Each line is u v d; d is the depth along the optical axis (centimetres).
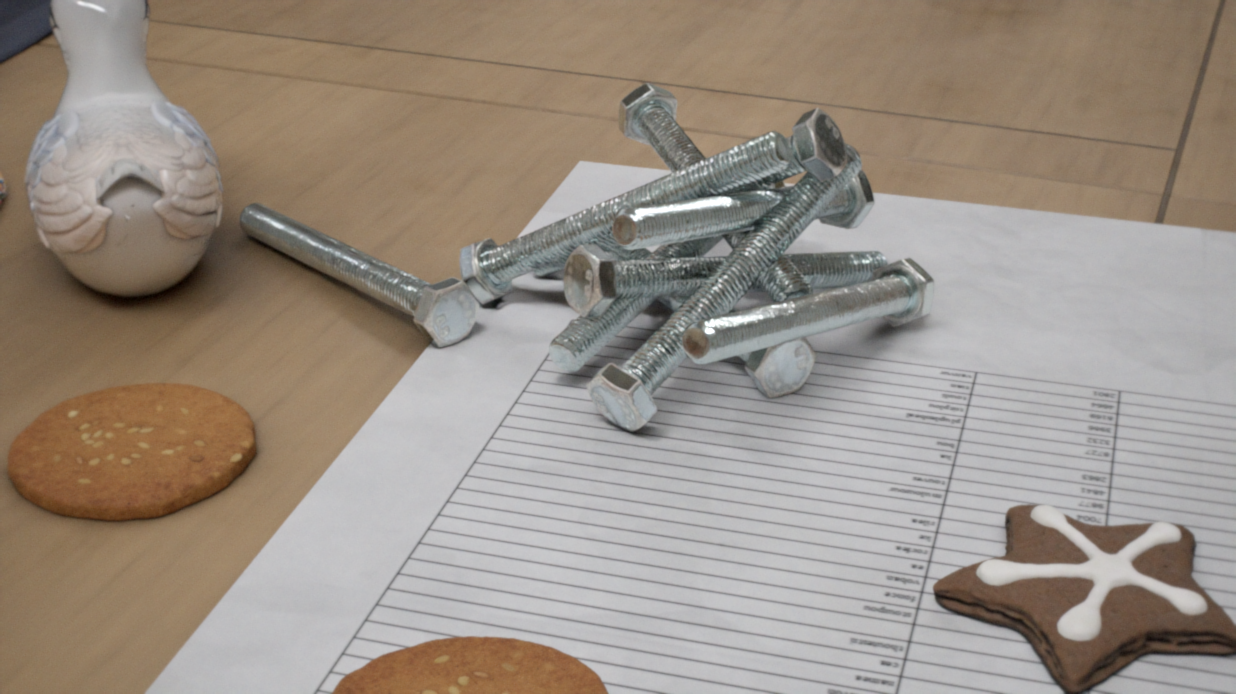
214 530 48.1
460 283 56.6
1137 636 42.7
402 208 66.8
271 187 68.6
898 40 83.6
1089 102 76.5
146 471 49.6
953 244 63.7
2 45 83.0
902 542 47.4
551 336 57.6
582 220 56.8
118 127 59.5
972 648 43.4
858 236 64.3
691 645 43.6
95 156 57.4
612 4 88.5
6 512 48.9
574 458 51.1
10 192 68.3
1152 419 52.9
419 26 85.6
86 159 57.3
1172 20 86.3
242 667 42.8
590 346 54.1
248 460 50.9
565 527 48.1
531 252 57.9
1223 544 47.2
